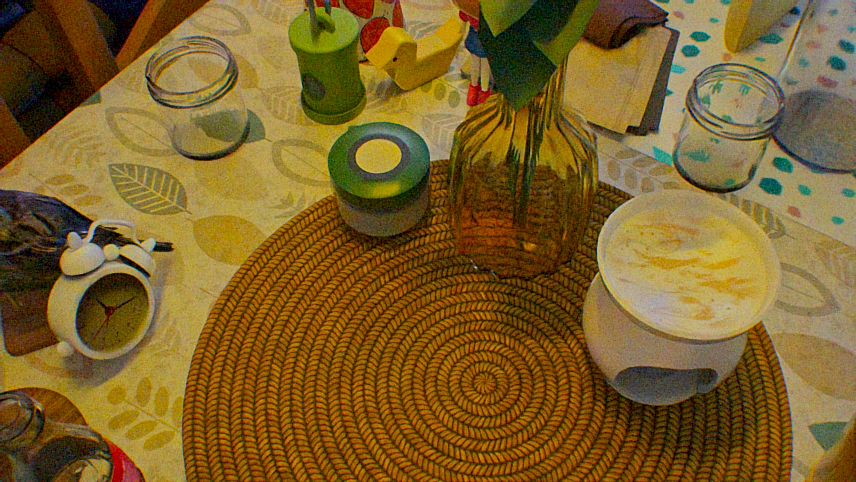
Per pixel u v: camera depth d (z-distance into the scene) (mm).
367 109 664
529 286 557
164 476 489
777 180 611
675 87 670
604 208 595
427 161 552
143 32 789
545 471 482
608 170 621
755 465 480
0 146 694
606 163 625
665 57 686
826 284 558
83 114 666
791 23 715
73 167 632
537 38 380
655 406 504
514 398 509
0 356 539
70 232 504
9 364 535
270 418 505
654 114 649
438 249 577
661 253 461
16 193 492
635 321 421
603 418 501
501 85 399
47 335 541
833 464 424
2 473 483
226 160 636
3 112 684
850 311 545
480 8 375
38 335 541
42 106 917
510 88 399
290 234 586
